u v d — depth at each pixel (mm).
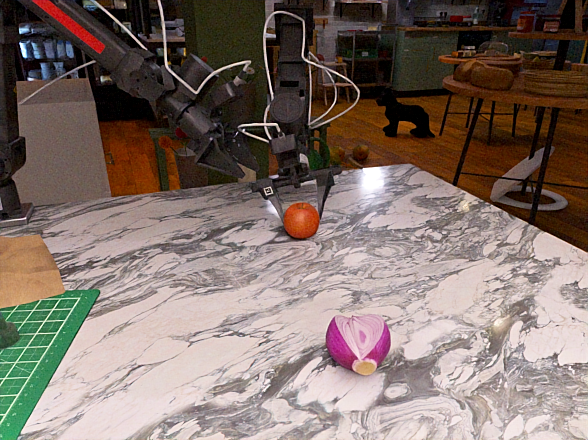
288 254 759
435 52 6412
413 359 530
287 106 812
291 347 547
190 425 443
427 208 943
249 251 768
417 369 515
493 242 803
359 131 4644
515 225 869
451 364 522
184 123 805
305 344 553
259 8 2249
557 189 3124
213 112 806
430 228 855
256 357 531
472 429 440
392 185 1069
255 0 2228
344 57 6250
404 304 630
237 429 439
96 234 824
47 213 909
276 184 857
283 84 912
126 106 5040
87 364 519
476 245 793
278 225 863
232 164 783
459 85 2273
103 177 1930
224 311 613
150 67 773
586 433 437
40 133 1773
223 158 788
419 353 539
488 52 4139
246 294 650
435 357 533
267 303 630
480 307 624
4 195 842
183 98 799
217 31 2219
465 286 673
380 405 467
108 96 4935
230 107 2246
